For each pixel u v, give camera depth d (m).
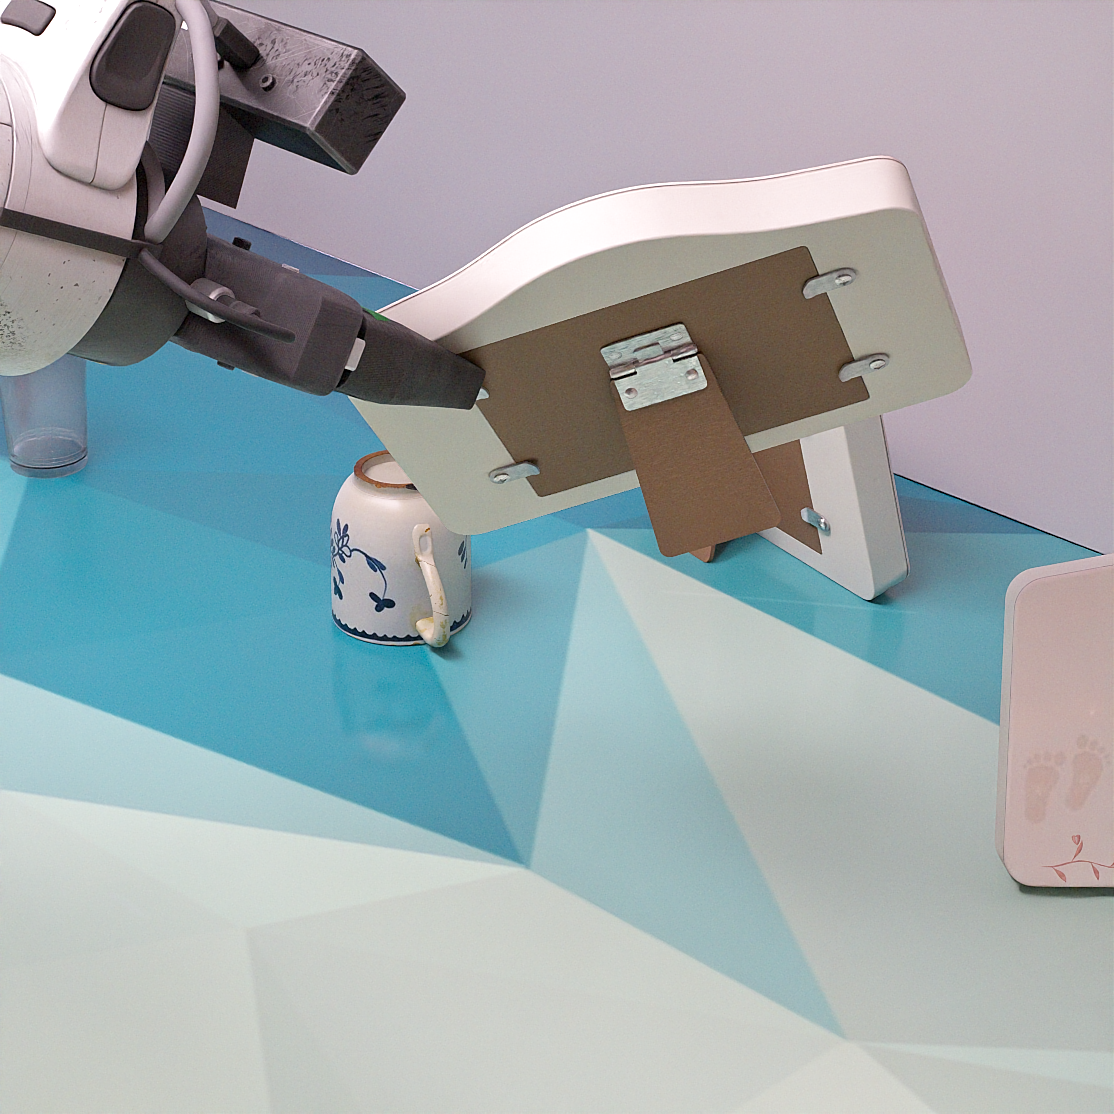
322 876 1.039
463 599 1.218
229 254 0.803
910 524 1.330
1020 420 1.313
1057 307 1.275
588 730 1.143
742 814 1.084
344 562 1.202
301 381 0.807
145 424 1.428
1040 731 1.016
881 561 1.237
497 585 1.264
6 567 1.274
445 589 1.204
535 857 1.053
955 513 1.342
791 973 0.985
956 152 1.290
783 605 1.250
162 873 1.039
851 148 1.336
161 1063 0.931
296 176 1.666
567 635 1.220
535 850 1.057
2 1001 0.963
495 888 1.033
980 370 1.321
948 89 1.282
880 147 1.323
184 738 1.132
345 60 0.776
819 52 1.332
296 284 0.802
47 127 0.740
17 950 0.991
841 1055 0.941
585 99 1.461
